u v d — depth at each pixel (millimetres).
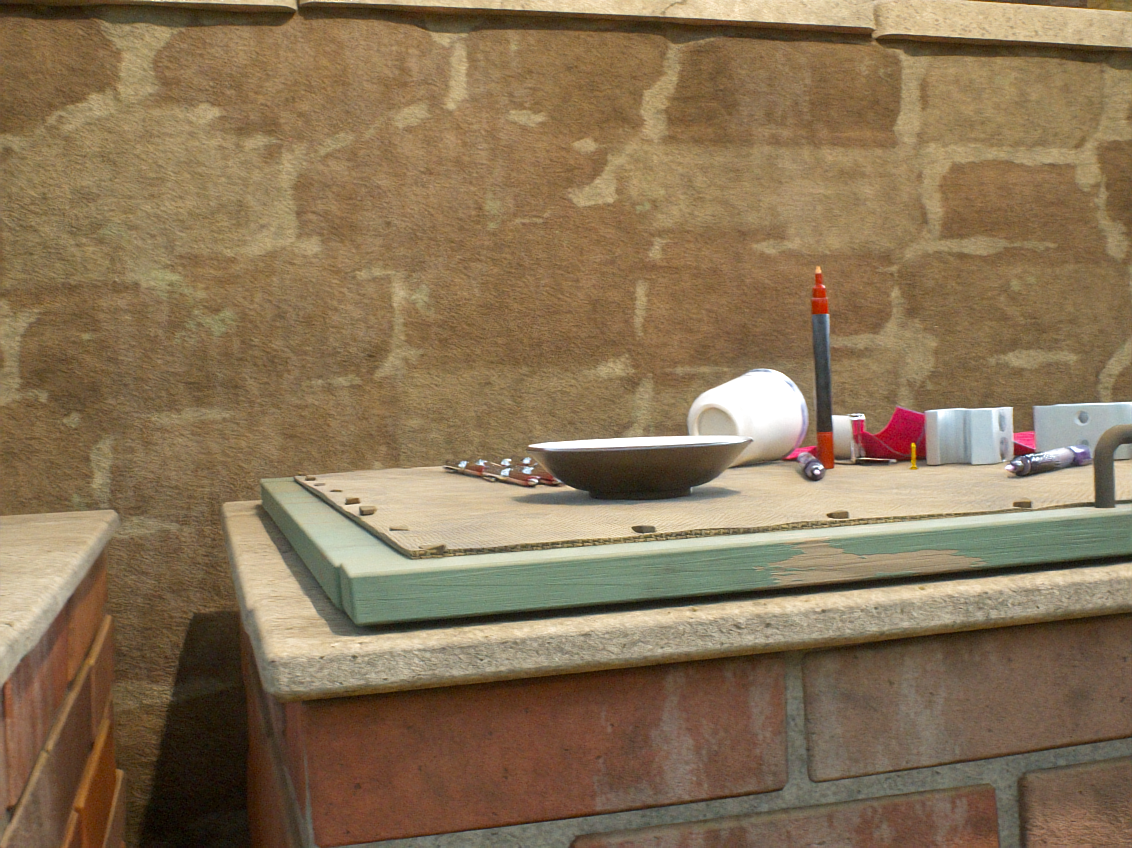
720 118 1536
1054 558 593
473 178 1447
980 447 927
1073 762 622
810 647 553
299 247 1401
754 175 1549
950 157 1631
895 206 1604
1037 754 616
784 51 1552
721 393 1023
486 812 536
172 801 1352
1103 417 916
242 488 1373
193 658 1365
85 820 871
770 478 893
